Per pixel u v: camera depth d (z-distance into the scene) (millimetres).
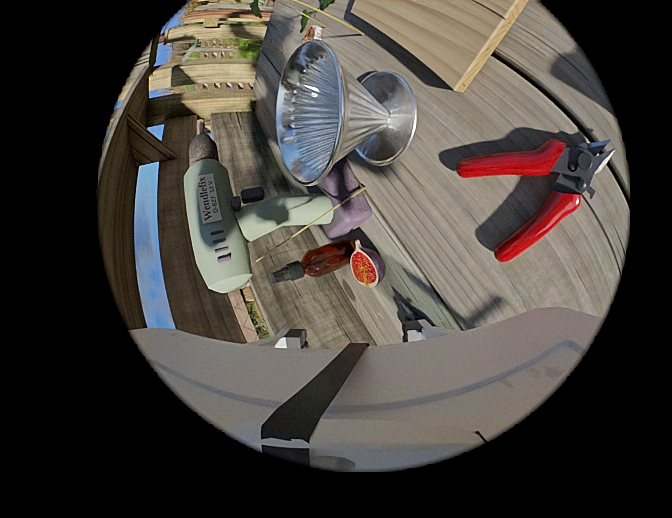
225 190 190
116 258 155
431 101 179
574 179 100
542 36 90
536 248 133
